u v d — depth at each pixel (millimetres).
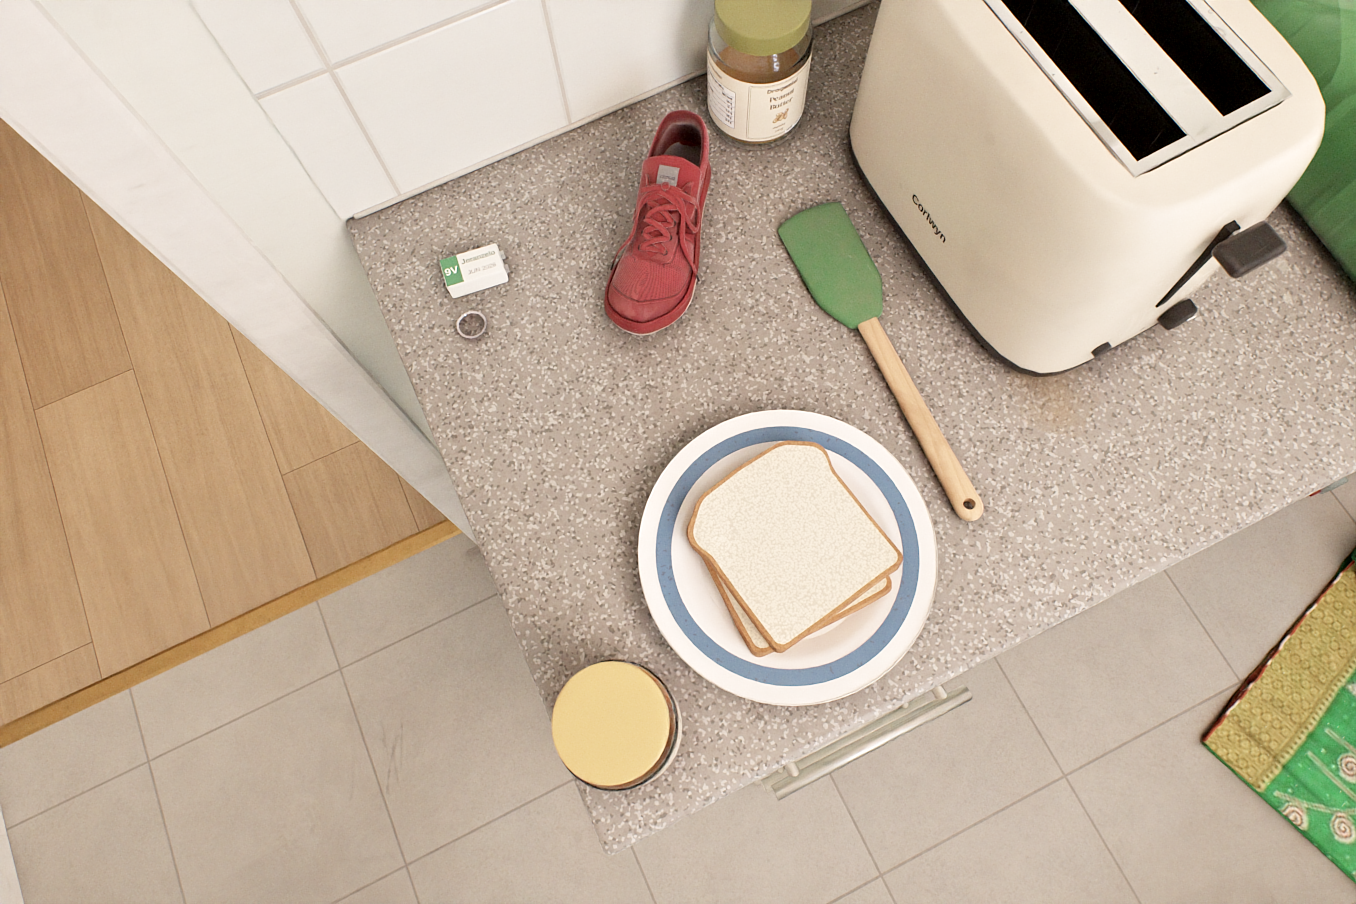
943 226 608
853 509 580
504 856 1391
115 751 1464
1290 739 1383
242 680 1493
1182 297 595
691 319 666
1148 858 1358
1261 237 486
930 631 586
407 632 1508
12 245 1787
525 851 1392
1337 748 1378
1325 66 600
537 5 606
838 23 750
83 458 1633
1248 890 1340
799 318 663
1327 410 625
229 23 520
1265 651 1449
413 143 664
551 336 665
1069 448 623
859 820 1389
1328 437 619
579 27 639
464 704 1467
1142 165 472
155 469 1621
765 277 675
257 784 1439
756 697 557
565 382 653
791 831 1387
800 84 661
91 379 1684
